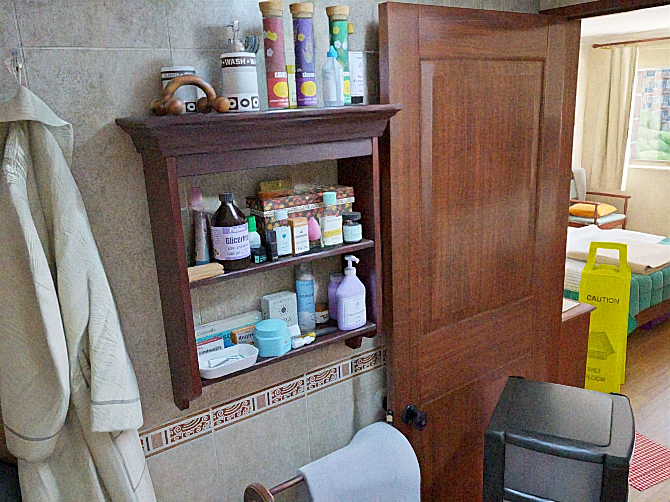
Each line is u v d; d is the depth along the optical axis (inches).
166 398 56.11
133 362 53.43
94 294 44.57
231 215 50.39
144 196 51.06
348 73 54.86
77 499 50.10
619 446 61.87
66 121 46.22
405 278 64.84
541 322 84.25
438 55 61.51
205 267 49.94
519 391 73.66
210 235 55.54
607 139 245.79
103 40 46.67
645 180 240.49
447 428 75.16
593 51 248.24
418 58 59.84
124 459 48.92
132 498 50.03
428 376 70.63
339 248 57.47
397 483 64.77
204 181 54.11
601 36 241.22
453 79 63.69
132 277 51.83
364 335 64.66
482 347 76.42
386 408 71.53
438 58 61.70
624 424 65.85
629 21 190.60
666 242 181.22
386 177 61.14
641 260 160.33
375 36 62.49
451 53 62.64
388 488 64.69
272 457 65.31
